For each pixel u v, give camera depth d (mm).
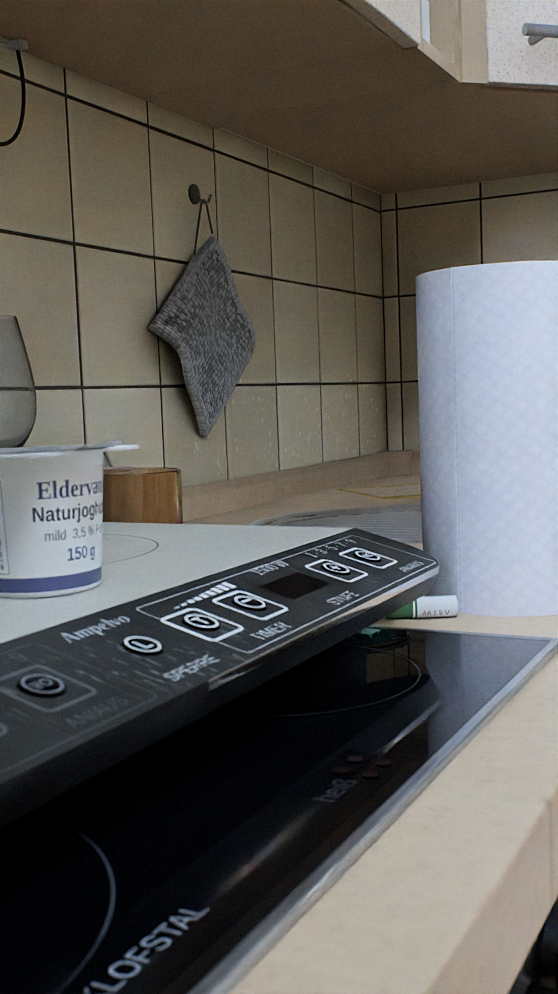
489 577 700
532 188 1825
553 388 685
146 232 1283
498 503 693
